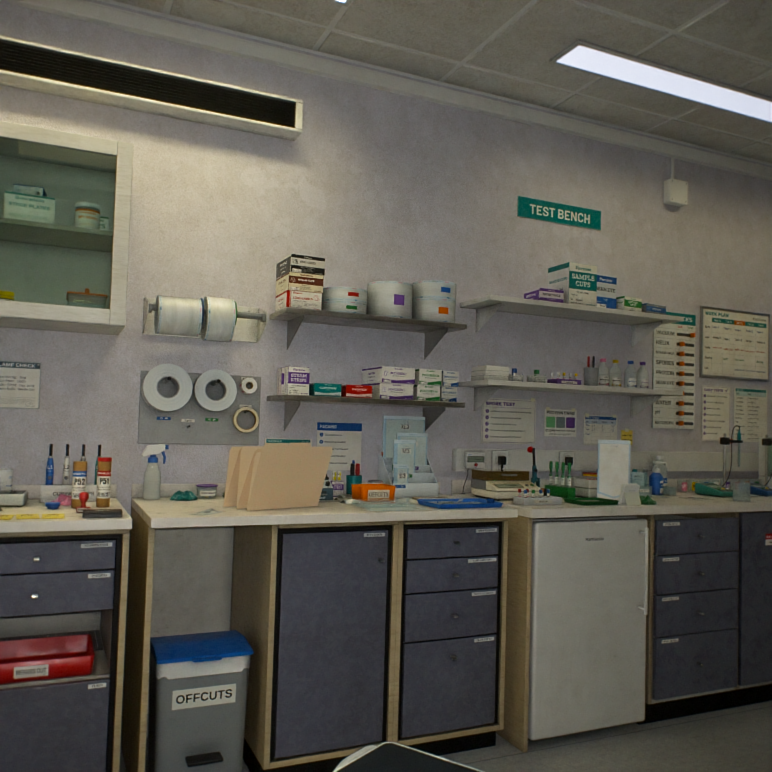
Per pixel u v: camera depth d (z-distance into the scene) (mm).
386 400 2957
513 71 3240
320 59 3094
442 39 2989
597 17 2797
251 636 2596
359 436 3154
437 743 2702
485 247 3445
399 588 2601
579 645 2855
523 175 3545
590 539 2891
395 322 2985
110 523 2158
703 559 3122
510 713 2835
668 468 3814
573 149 3674
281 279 2925
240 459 2493
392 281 3010
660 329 3861
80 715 2165
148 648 2250
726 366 4054
